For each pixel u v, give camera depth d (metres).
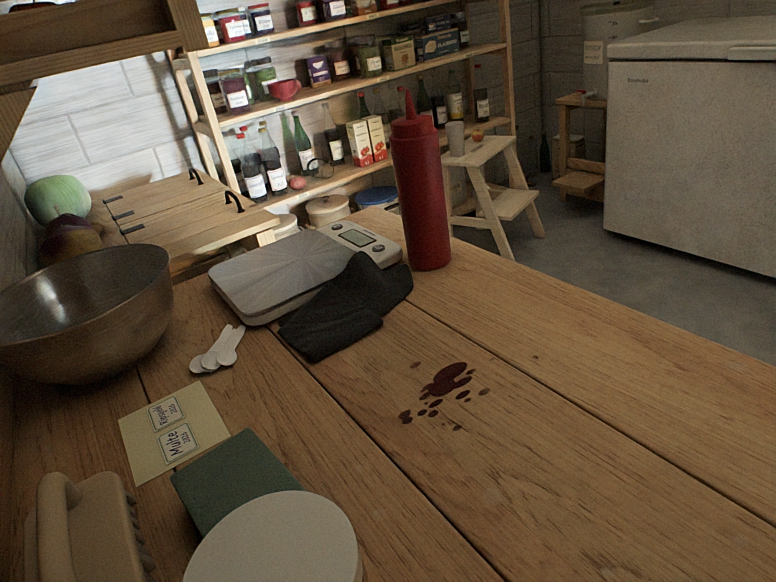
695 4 2.326
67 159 1.985
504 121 2.713
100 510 0.343
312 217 2.441
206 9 2.077
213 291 0.682
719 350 0.424
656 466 0.341
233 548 0.219
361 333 0.525
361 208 2.573
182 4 0.641
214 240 1.236
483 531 0.322
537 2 2.994
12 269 0.962
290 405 0.458
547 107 3.257
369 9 2.173
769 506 0.303
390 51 2.289
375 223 0.788
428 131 0.557
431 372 0.464
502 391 0.427
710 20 2.155
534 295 0.543
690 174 1.981
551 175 3.284
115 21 0.636
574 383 0.421
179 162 2.213
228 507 0.330
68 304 0.621
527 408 0.406
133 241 1.332
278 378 0.495
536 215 2.522
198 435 0.443
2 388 0.518
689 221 2.061
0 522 0.374
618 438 0.366
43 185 1.475
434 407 0.425
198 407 0.476
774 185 1.751
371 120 2.342
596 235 2.487
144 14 0.651
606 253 2.323
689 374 0.407
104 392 0.524
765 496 0.309
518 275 0.584
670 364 0.420
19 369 0.487
